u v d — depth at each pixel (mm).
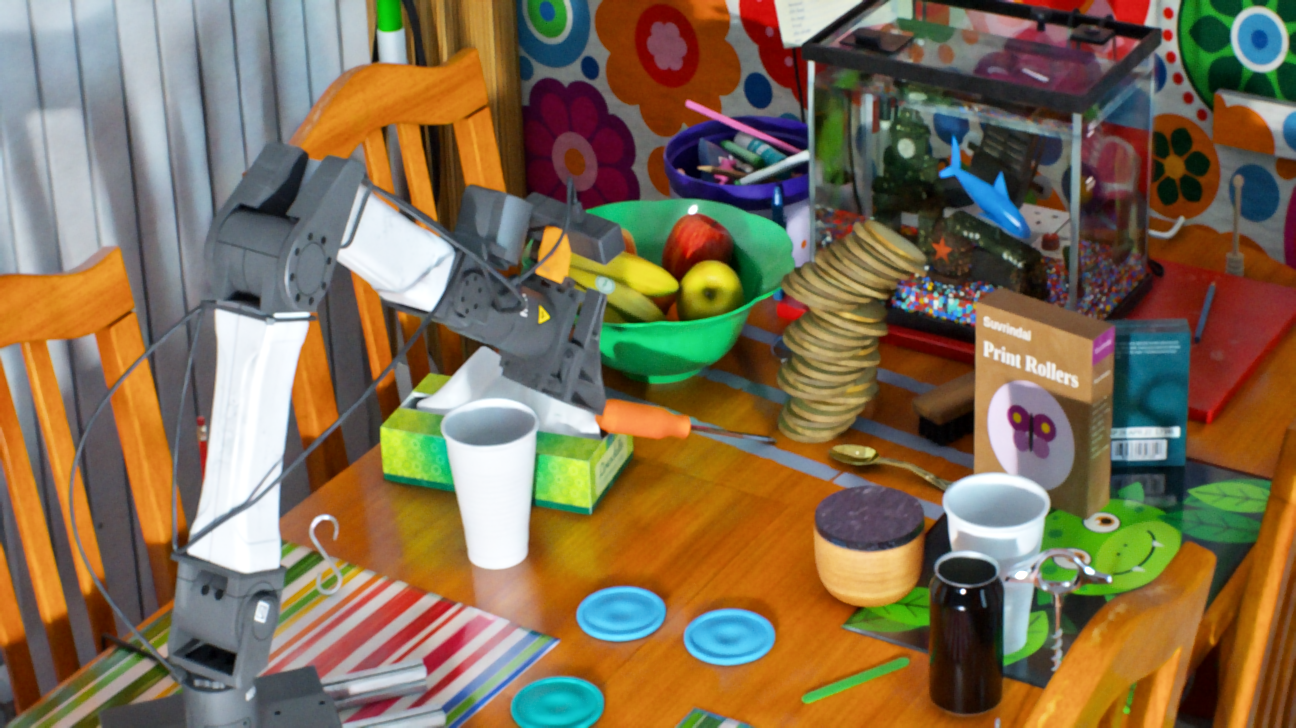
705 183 3170
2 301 2645
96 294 2748
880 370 3030
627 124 3814
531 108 3896
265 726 2424
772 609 2626
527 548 2735
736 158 3290
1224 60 3298
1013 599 2515
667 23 3720
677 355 2963
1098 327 2689
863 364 2904
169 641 2385
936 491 2802
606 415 2797
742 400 2985
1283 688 2664
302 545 2763
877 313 2924
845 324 2880
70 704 2537
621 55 3780
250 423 2332
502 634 2607
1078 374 2690
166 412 3591
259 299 2375
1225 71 3302
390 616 2642
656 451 2897
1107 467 2746
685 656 2564
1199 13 3295
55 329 2702
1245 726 2492
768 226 3096
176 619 2376
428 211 3151
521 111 3903
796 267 2910
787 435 2910
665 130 3782
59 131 3331
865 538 2585
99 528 3519
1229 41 3286
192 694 2366
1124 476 2810
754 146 3288
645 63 3762
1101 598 2617
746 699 2500
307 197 2331
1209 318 3069
